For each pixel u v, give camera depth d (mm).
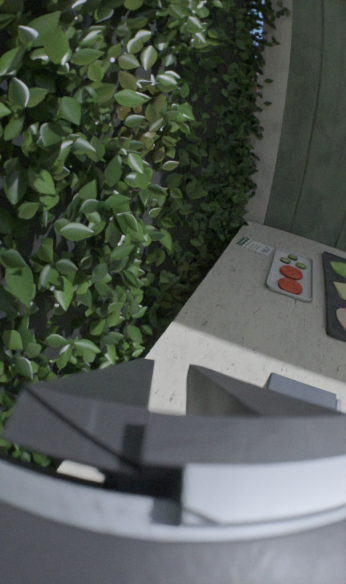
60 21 137
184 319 540
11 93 138
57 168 208
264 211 1001
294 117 762
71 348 366
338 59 546
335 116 684
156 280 605
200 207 703
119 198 304
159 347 476
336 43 508
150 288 561
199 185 640
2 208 206
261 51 610
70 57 156
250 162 851
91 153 251
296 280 687
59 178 220
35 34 115
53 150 195
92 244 355
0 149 171
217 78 523
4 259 188
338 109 663
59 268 266
